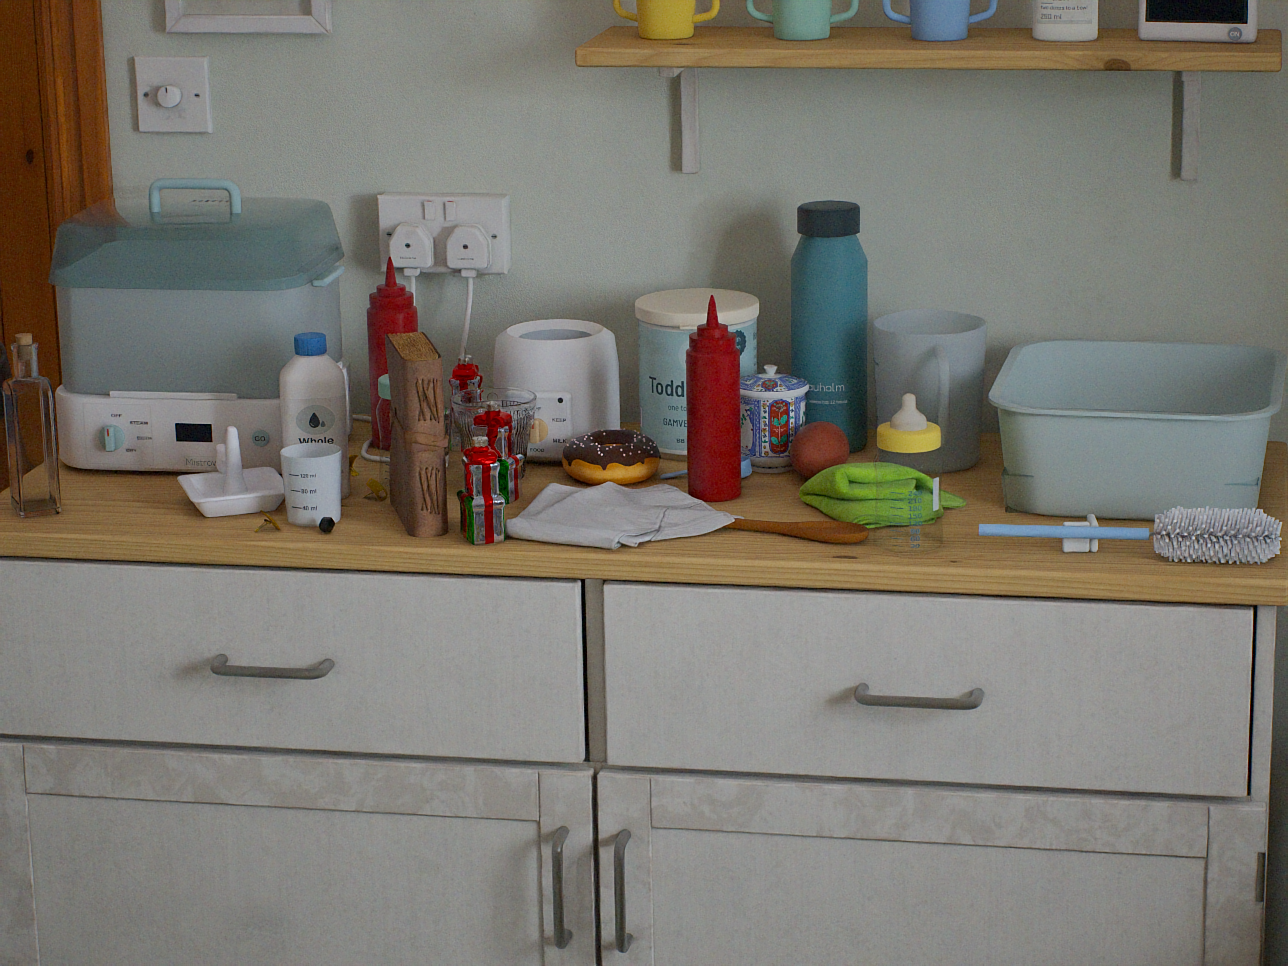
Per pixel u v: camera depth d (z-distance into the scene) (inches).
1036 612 115.02
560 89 135.00
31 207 251.16
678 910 121.02
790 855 119.50
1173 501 120.00
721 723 118.59
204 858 124.39
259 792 122.96
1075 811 116.64
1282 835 137.78
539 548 118.70
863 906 119.49
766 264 135.33
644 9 128.67
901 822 118.10
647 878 120.74
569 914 121.79
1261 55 121.71
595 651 119.64
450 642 119.84
